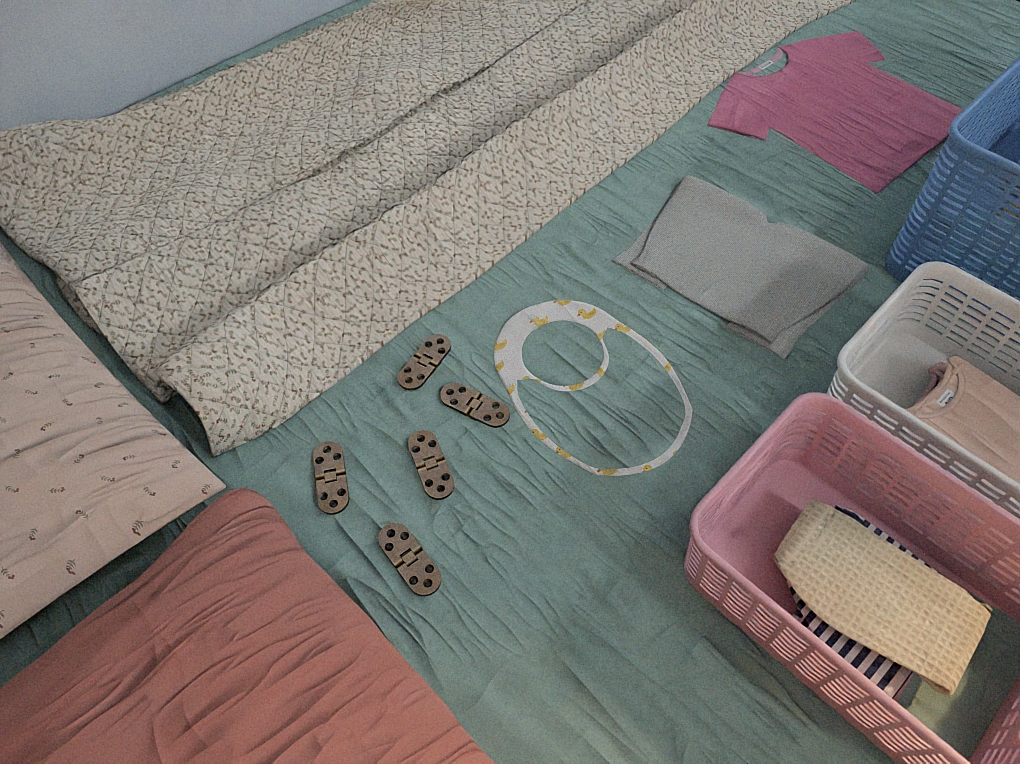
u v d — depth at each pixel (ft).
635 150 3.309
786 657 2.022
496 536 2.301
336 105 3.495
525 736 1.979
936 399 2.421
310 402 2.584
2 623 1.972
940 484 2.071
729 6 3.783
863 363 2.667
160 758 1.588
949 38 3.866
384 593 2.200
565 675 2.067
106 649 1.788
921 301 2.622
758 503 2.360
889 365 2.667
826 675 1.893
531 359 2.687
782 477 2.412
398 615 2.163
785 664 2.053
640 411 2.560
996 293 2.426
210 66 3.951
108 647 1.791
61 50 3.388
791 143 3.380
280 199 3.039
